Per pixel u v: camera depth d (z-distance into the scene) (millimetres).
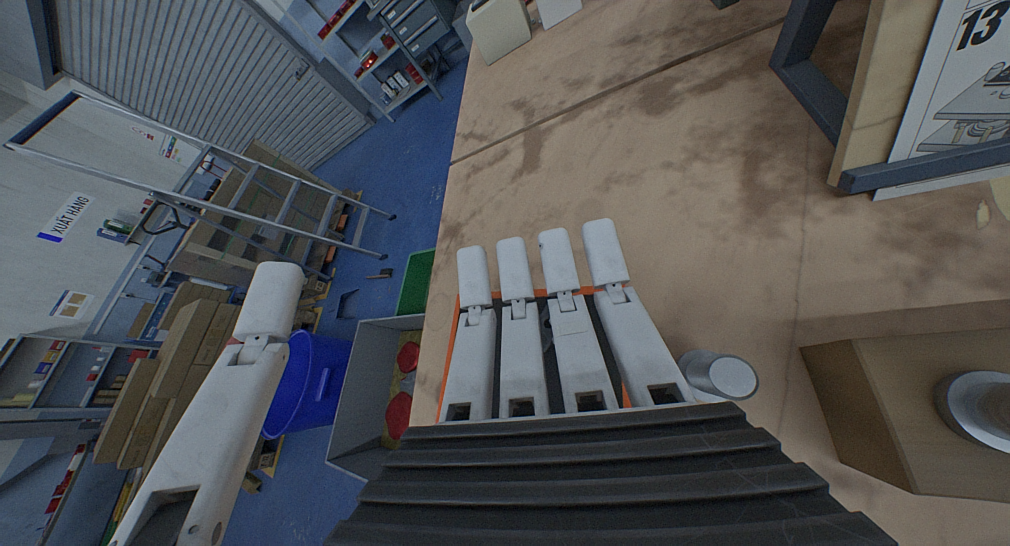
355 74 2478
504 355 82
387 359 1030
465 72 2480
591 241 97
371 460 792
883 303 118
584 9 375
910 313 111
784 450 118
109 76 2602
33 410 2644
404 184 2173
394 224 1989
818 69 168
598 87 290
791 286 141
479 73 470
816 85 165
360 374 914
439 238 331
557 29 391
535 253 244
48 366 2679
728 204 175
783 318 138
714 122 203
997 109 95
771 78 191
